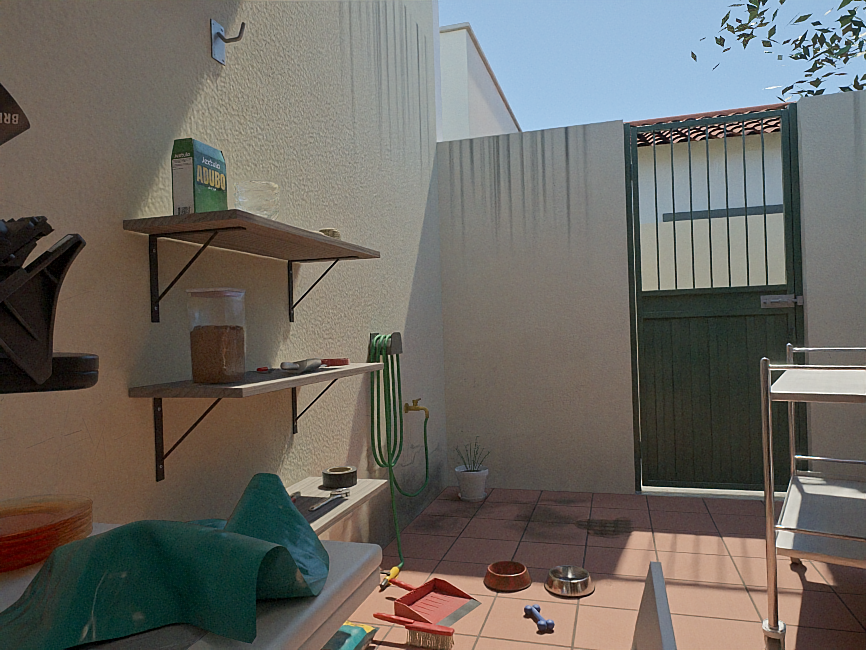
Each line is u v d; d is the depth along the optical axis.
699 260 4.785
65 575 0.568
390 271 3.010
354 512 2.517
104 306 1.319
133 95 1.418
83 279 1.269
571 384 3.656
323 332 2.301
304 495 1.908
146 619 0.561
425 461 3.454
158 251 1.481
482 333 3.810
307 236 1.582
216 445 1.670
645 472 3.609
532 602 2.216
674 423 3.568
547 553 2.685
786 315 3.402
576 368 3.647
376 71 2.912
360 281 2.651
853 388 1.705
